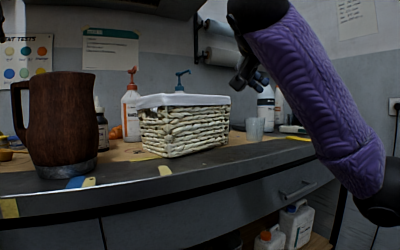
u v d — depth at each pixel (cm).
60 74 24.6
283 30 15.9
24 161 33.5
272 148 46.1
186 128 40.5
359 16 74.5
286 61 16.7
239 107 113.6
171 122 38.0
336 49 89.2
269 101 73.4
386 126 69.5
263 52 18.1
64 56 67.9
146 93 86.3
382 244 67.2
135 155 41.5
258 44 17.9
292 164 52.6
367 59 74.9
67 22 66.8
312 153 49.5
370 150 15.7
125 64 80.4
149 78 86.3
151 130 42.8
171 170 31.3
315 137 19.0
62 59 67.7
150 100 39.4
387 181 15.4
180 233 35.7
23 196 19.3
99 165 33.6
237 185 41.9
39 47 62.1
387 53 65.9
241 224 43.8
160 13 82.5
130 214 30.6
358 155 16.1
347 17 80.3
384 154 16.2
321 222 101.2
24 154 39.5
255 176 45.1
